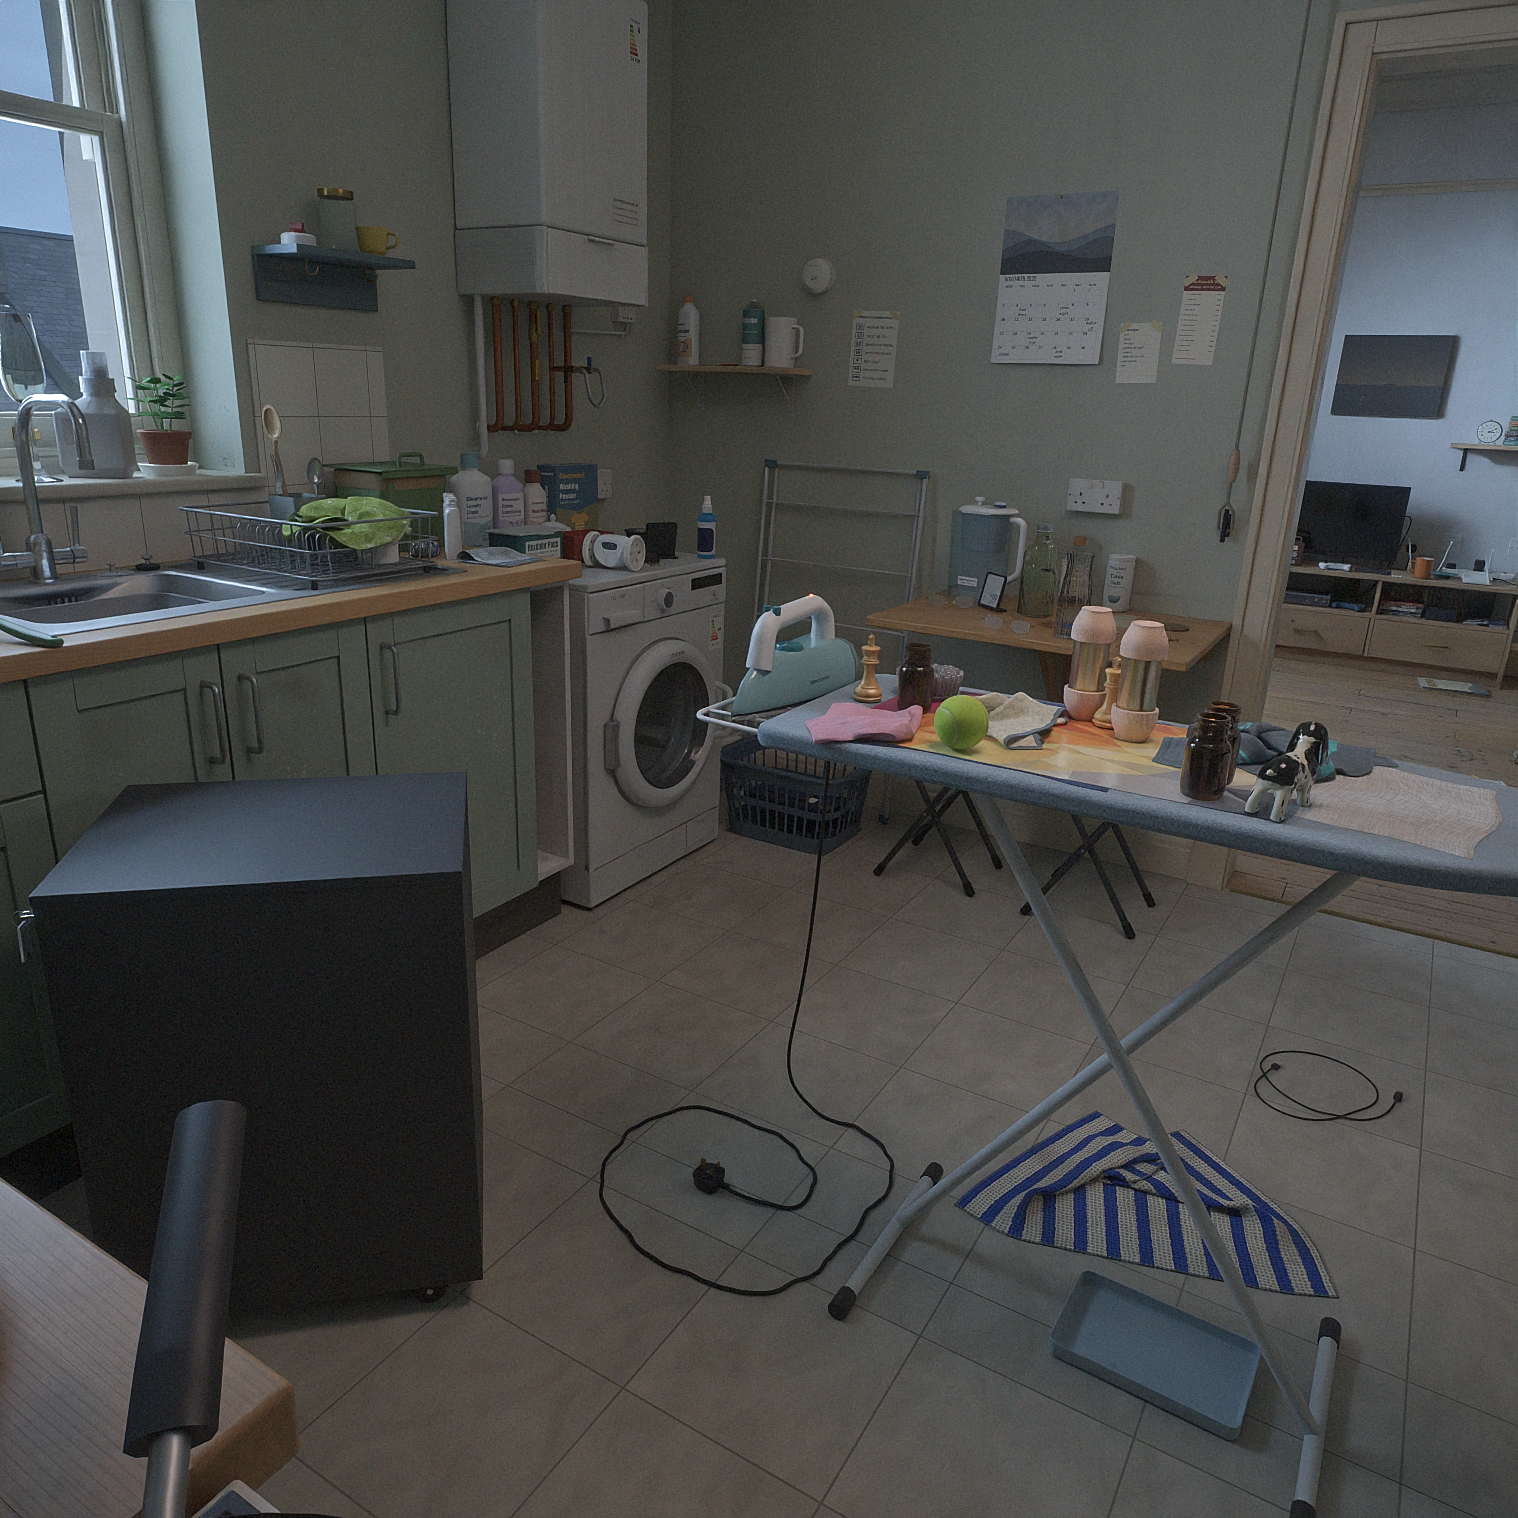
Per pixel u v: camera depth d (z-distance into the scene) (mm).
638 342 3524
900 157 3122
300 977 1416
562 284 2768
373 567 2223
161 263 2391
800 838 3292
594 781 2774
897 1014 2457
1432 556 5943
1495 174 5418
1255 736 1396
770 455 3569
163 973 1374
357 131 2537
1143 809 1215
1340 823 1180
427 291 2789
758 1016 2430
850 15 3095
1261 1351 1468
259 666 1905
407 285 2734
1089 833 3318
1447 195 5533
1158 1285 1728
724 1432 1458
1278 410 2775
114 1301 482
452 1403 1485
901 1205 1853
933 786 3558
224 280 2338
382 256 2482
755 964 2649
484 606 2334
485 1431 1447
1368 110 2565
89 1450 415
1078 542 3077
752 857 3255
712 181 3435
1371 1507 1390
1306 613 5954
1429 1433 1493
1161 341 2896
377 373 2699
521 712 2496
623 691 2777
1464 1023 2505
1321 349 2716
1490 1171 2016
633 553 2793
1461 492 5812
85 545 2193
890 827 3519
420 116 2673
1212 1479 1418
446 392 2902
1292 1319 1672
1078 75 2840
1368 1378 1575
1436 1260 1799
